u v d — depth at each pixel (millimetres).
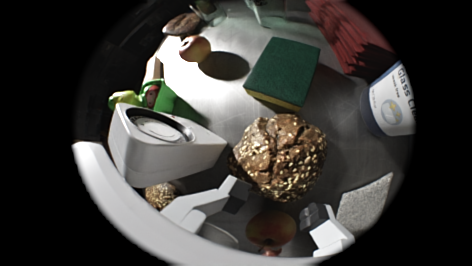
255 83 129
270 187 104
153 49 2047
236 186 57
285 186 99
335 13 75
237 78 173
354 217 81
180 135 111
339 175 114
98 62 1603
